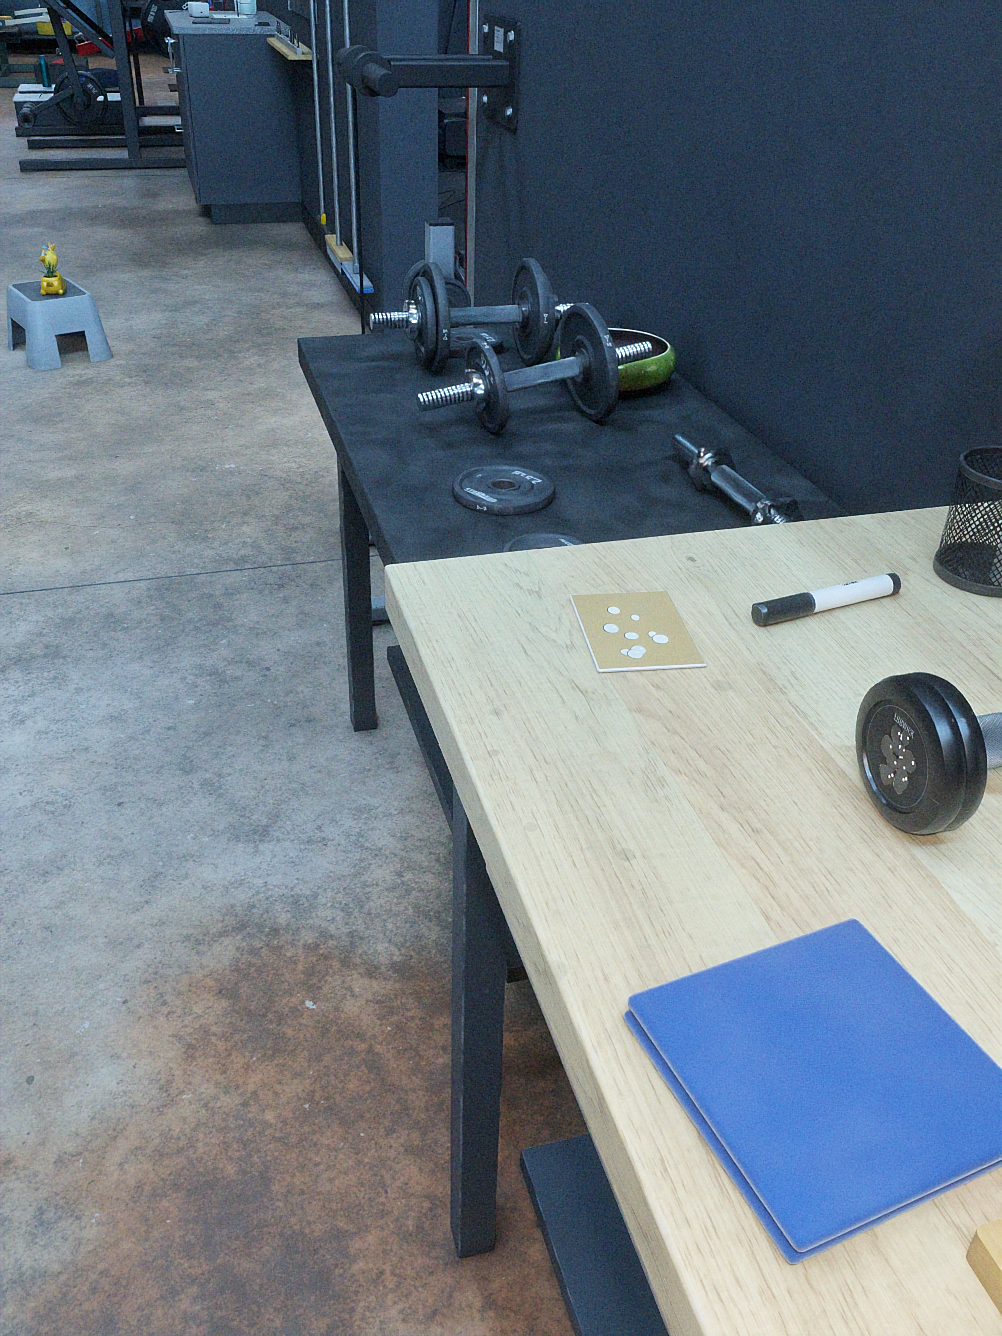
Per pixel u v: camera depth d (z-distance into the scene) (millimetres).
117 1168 1476
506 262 2657
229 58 5609
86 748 2214
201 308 4707
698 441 1581
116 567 2828
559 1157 1293
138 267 5225
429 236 2213
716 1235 472
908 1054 530
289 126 5837
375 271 4266
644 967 593
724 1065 522
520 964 1532
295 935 1821
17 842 1986
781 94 1439
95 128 8243
